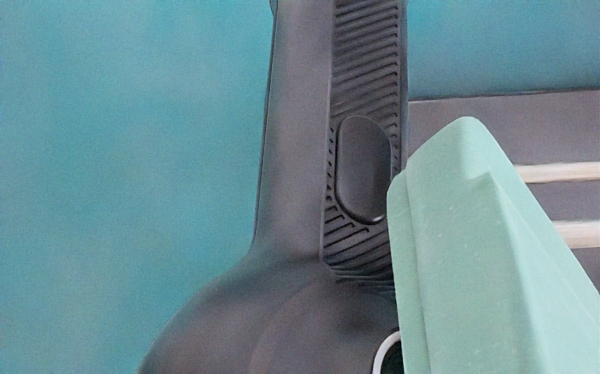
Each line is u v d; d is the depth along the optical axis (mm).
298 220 157
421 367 107
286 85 178
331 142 164
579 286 140
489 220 113
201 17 505
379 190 160
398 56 179
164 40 506
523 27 503
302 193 160
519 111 485
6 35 507
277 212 163
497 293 105
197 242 512
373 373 122
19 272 514
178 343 147
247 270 152
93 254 513
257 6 504
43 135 510
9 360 517
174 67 507
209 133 509
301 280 142
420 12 503
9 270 514
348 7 181
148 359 154
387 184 162
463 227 115
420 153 130
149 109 508
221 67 506
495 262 108
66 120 509
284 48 185
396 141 168
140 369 155
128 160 510
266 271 148
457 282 110
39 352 517
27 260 514
